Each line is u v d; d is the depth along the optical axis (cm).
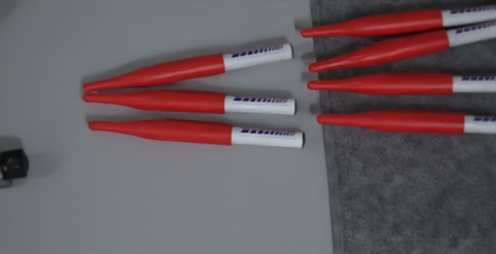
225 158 103.8
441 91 104.2
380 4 109.2
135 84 105.9
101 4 110.5
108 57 108.2
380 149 103.3
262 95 106.2
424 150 103.1
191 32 109.0
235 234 100.9
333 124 104.4
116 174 103.5
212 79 107.0
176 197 102.4
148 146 104.5
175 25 109.4
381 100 105.2
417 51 105.7
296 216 101.4
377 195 101.5
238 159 103.7
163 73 105.7
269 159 103.6
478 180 101.8
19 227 101.7
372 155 103.0
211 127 103.3
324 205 101.7
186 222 101.5
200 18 109.6
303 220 101.2
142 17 109.8
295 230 100.9
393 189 101.7
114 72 107.6
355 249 99.6
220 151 104.1
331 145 103.5
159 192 102.7
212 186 102.8
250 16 109.5
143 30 109.3
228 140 103.1
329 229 100.8
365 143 103.5
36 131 105.4
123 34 109.2
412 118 102.6
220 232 101.0
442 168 102.4
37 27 109.7
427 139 103.5
